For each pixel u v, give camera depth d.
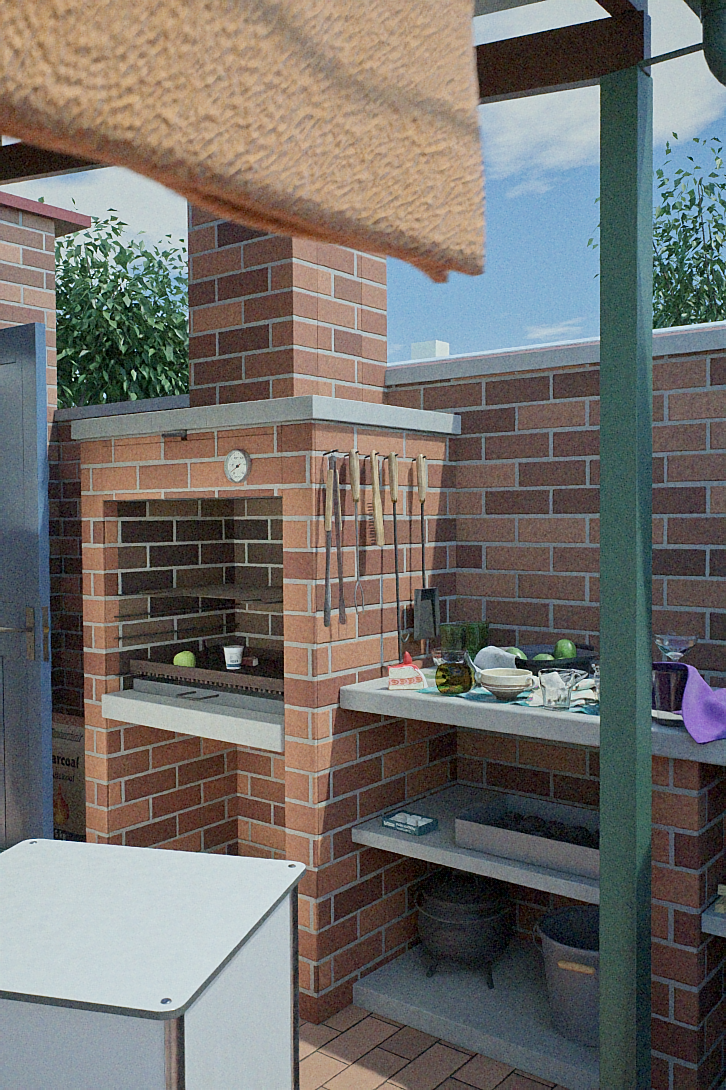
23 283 4.293
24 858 1.414
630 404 1.859
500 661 2.591
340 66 0.304
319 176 0.300
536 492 2.952
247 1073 1.198
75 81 0.230
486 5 2.071
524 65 1.998
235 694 2.892
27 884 1.314
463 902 2.686
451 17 0.351
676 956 2.138
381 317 3.251
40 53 0.222
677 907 2.133
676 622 2.697
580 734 2.232
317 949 2.618
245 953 1.191
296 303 2.921
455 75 0.351
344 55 0.305
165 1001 0.991
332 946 2.667
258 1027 1.234
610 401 1.883
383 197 0.323
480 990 2.693
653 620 2.738
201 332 3.158
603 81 1.875
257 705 2.837
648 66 1.862
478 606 3.089
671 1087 2.153
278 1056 1.307
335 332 3.066
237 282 3.051
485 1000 2.638
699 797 2.110
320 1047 2.521
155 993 1.011
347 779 2.709
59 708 4.465
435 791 3.054
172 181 0.260
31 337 3.180
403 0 0.327
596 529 2.836
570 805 2.910
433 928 2.693
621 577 1.879
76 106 0.231
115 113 0.239
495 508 3.041
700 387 2.639
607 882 1.914
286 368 2.934
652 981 2.173
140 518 3.251
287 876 1.336
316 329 2.994
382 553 2.822
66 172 2.991
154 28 0.244
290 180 0.289
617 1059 1.911
